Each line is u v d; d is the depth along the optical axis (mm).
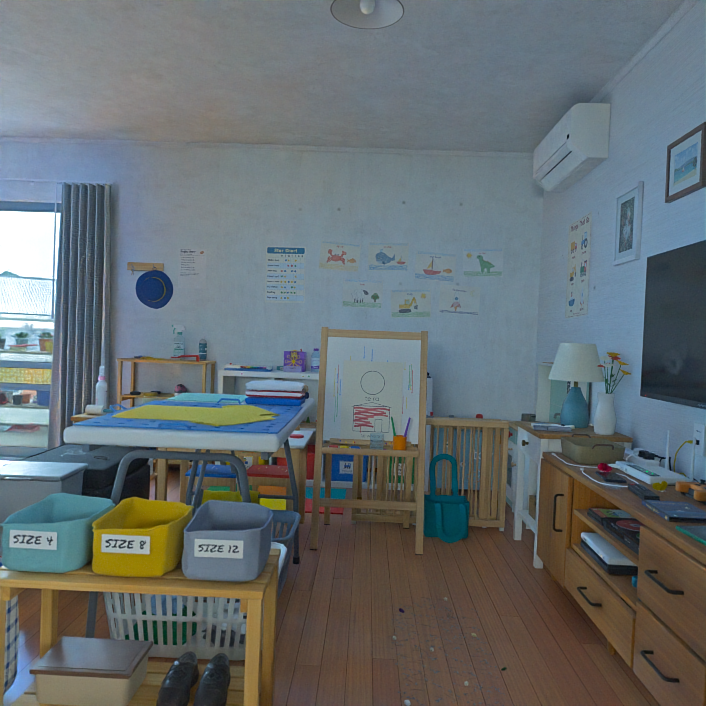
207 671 1575
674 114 2678
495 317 4724
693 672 1484
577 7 2653
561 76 3333
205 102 3907
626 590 1980
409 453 3016
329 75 3435
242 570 1453
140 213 4776
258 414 2152
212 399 2648
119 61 3362
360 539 3250
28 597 2395
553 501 2618
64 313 4658
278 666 1965
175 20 2897
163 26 2959
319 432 3149
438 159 4710
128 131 4533
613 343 3243
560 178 3885
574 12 2694
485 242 4714
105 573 1464
